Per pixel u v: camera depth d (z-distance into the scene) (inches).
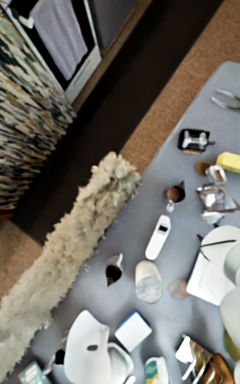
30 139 43.46
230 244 8.73
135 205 20.61
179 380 18.92
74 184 52.37
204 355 18.27
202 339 18.86
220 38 49.51
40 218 53.15
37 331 21.28
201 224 19.54
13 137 37.77
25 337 19.72
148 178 20.60
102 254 20.78
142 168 50.24
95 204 18.98
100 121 52.47
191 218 19.71
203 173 19.46
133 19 53.21
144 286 15.93
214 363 17.60
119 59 52.83
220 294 15.77
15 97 33.52
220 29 49.65
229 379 15.13
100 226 19.44
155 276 16.10
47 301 19.15
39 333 21.21
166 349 19.26
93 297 20.62
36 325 20.59
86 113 53.20
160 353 19.32
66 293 21.07
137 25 52.81
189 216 19.75
